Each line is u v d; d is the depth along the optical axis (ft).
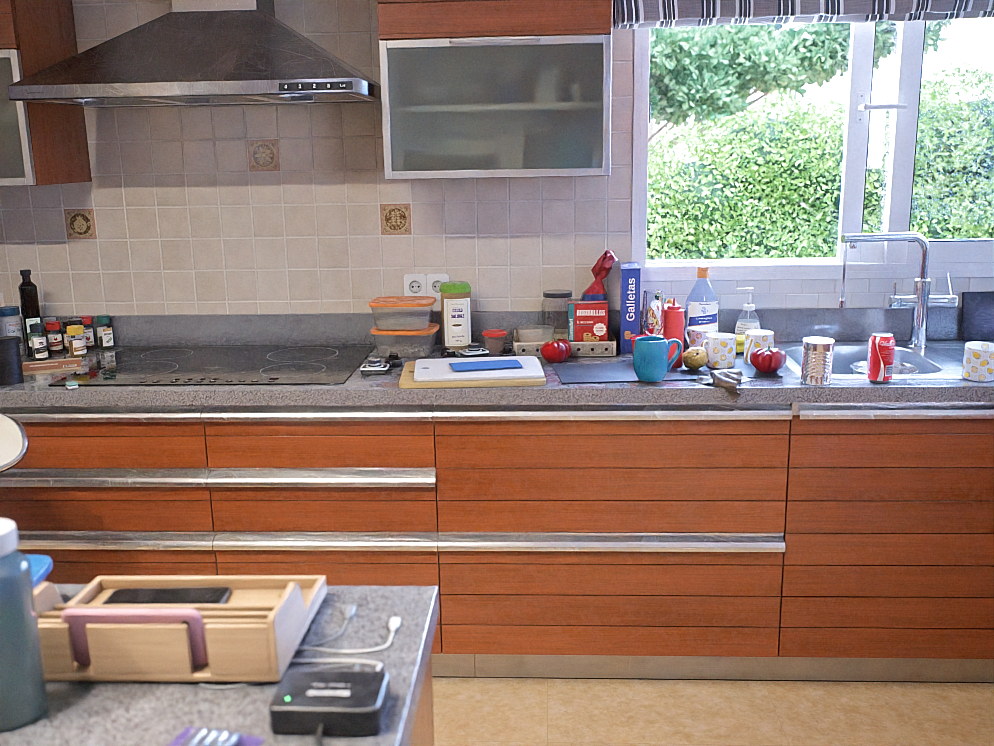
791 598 8.466
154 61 8.264
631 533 8.419
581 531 8.424
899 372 9.108
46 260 10.104
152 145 9.778
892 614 8.452
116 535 8.691
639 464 8.260
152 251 10.025
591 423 8.199
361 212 9.824
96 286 10.140
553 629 8.649
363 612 3.923
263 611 3.645
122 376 8.753
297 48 8.307
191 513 8.573
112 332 10.176
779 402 8.008
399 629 3.778
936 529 8.256
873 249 9.782
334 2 9.378
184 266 10.044
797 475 8.210
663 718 8.289
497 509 8.418
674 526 8.370
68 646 3.399
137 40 8.526
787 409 8.049
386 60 8.355
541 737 8.054
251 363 9.196
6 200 9.982
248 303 10.098
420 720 3.812
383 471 8.443
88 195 9.926
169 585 4.074
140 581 4.079
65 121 9.348
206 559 8.667
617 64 9.374
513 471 8.332
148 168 9.833
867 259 9.807
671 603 8.534
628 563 8.469
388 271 9.946
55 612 3.606
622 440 8.219
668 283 9.828
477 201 9.745
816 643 8.550
